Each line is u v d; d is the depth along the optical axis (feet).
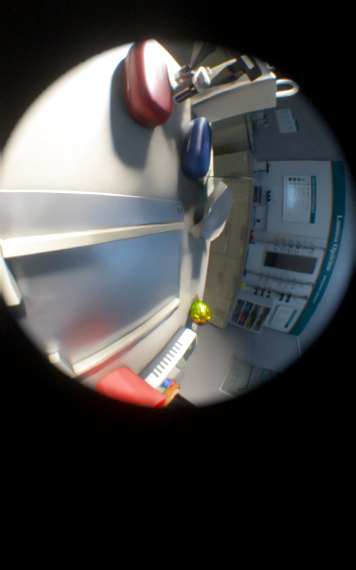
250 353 2.847
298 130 2.630
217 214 0.975
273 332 3.505
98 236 0.283
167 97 0.326
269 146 3.650
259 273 4.349
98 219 0.312
